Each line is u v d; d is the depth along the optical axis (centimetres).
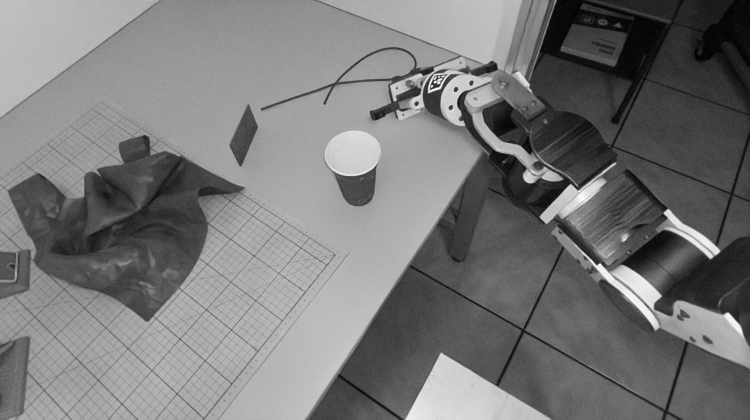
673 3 137.7
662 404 121.6
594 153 39.5
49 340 63.2
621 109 166.2
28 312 65.6
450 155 76.3
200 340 62.0
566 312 135.8
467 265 145.5
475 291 140.9
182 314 64.1
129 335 63.0
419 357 131.5
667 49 191.1
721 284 26.7
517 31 73.1
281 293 64.9
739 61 167.0
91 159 80.0
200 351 61.2
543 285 140.6
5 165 80.8
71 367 61.1
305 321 62.8
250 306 64.2
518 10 74.7
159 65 92.3
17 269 67.7
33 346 62.9
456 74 50.3
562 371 127.3
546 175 42.1
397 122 80.8
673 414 120.3
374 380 128.9
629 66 163.1
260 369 59.8
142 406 58.0
